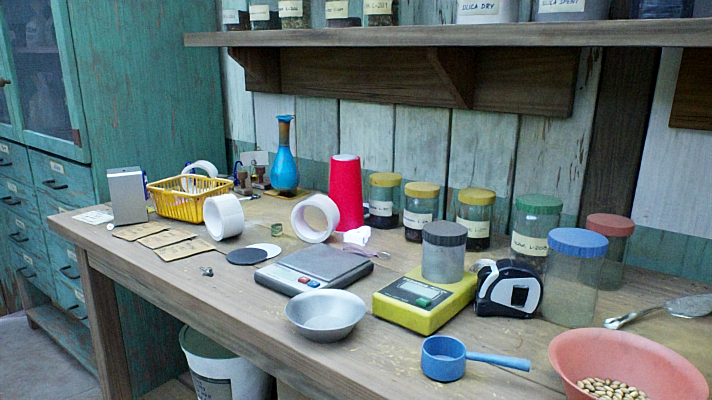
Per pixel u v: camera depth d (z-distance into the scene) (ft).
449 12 3.602
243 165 4.861
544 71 3.171
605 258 3.317
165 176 5.040
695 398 1.649
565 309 2.574
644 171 3.041
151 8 4.575
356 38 3.246
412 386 1.987
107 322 4.242
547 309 2.574
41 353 6.739
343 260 2.931
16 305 7.445
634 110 2.998
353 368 2.099
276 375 2.639
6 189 6.337
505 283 2.424
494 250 3.328
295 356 2.245
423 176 4.089
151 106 4.772
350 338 2.316
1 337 7.106
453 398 1.919
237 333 2.519
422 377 2.042
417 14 3.770
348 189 3.535
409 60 3.784
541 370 2.086
